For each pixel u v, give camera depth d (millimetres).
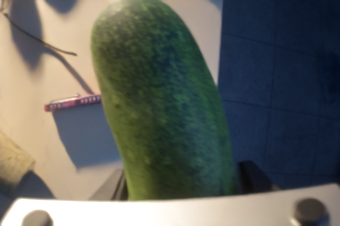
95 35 80
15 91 320
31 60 323
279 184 1167
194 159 75
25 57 322
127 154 82
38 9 324
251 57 1151
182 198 76
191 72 77
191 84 76
